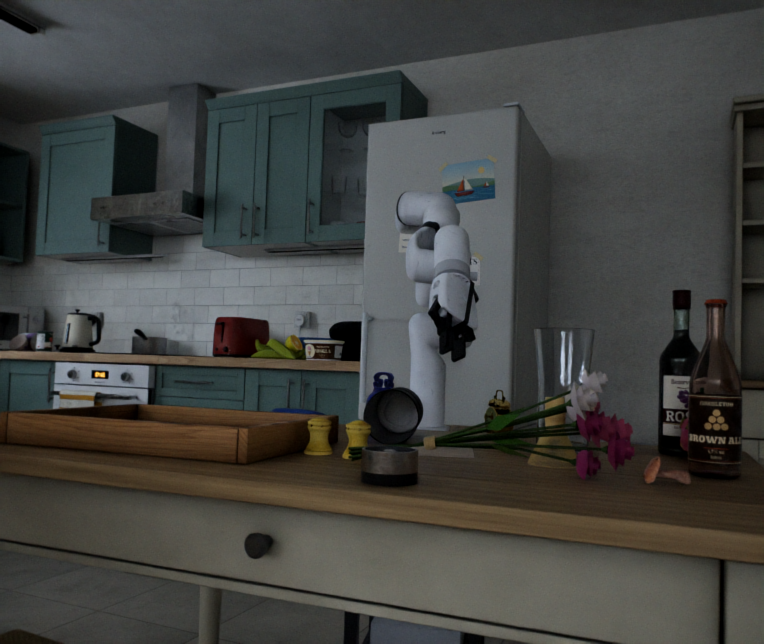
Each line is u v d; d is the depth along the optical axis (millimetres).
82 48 3313
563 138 3038
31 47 3320
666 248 2842
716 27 2814
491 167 2451
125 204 3426
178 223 3511
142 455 991
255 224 3264
